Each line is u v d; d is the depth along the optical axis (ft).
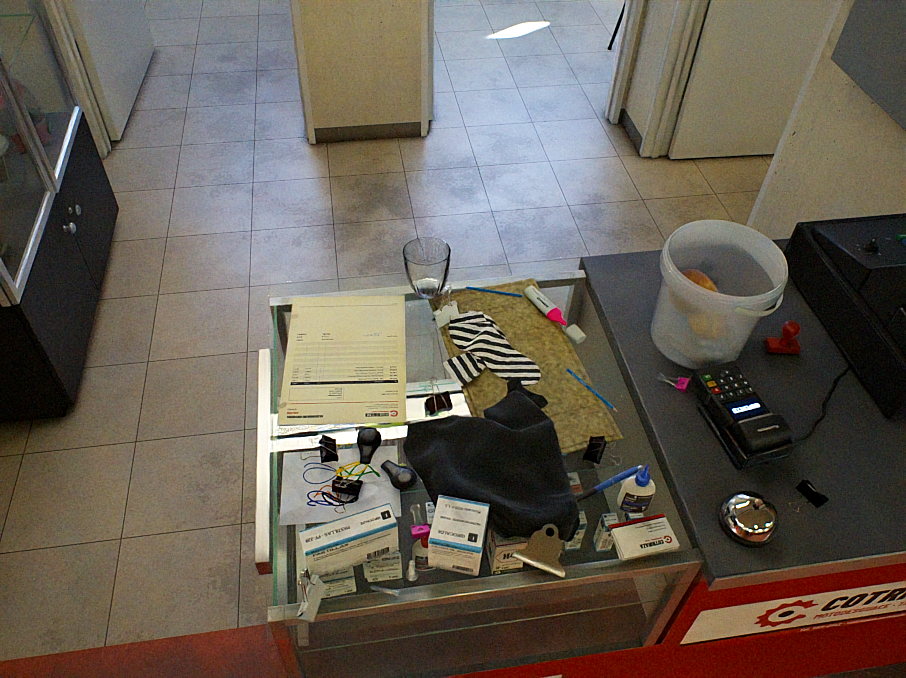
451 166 11.039
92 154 9.001
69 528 6.955
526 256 9.700
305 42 10.218
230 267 9.441
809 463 3.900
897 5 5.641
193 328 8.713
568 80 12.847
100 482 7.294
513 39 13.844
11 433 7.663
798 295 4.766
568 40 13.862
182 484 7.297
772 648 4.701
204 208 10.244
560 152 11.346
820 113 7.047
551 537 3.483
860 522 3.671
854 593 4.188
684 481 3.810
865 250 4.324
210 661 6.167
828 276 4.463
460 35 13.911
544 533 3.494
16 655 6.169
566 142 11.536
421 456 3.847
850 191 6.738
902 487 3.812
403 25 10.254
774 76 10.406
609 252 9.787
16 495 7.178
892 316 4.027
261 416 4.165
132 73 11.997
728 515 3.573
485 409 3.996
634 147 11.480
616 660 4.411
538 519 3.537
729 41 9.941
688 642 4.366
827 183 7.045
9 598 6.493
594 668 4.456
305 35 10.149
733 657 4.714
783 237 7.836
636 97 11.258
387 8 10.052
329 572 3.414
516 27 14.182
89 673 6.084
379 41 10.366
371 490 3.736
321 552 3.260
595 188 10.739
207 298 9.055
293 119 11.825
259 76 12.726
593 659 4.335
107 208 9.375
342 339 4.427
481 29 14.096
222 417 7.854
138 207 10.229
